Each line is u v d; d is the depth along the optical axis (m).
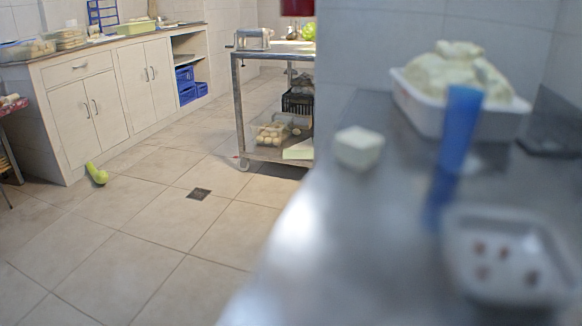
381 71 1.091
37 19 2.223
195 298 1.282
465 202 0.481
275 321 0.302
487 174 0.561
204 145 2.677
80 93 2.053
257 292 0.335
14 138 2.069
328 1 1.029
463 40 0.948
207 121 3.207
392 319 0.301
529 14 0.832
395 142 0.689
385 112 0.872
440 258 0.375
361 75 1.122
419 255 0.382
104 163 2.395
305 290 0.338
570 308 0.286
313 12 1.160
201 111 3.504
